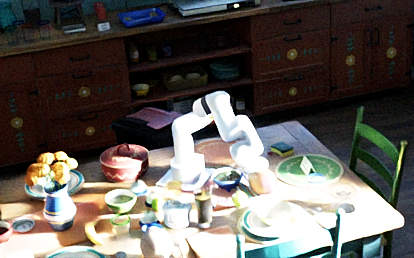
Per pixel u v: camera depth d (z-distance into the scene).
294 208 3.090
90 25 5.094
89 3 5.309
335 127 5.487
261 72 5.411
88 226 3.057
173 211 3.000
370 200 3.152
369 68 5.676
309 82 5.569
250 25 5.241
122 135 4.715
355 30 5.511
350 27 5.488
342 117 5.629
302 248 2.790
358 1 5.425
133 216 3.154
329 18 5.405
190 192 3.300
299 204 3.160
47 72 4.906
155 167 3.527
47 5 5.222
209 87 5.360
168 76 5.507
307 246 2.797
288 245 2.761
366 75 5.692
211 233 2.999
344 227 2.986
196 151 3.632
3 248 2.999
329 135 5.380
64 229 3.080
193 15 5.146
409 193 4.616
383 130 5.396
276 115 5.658
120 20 5.102
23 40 4.902
